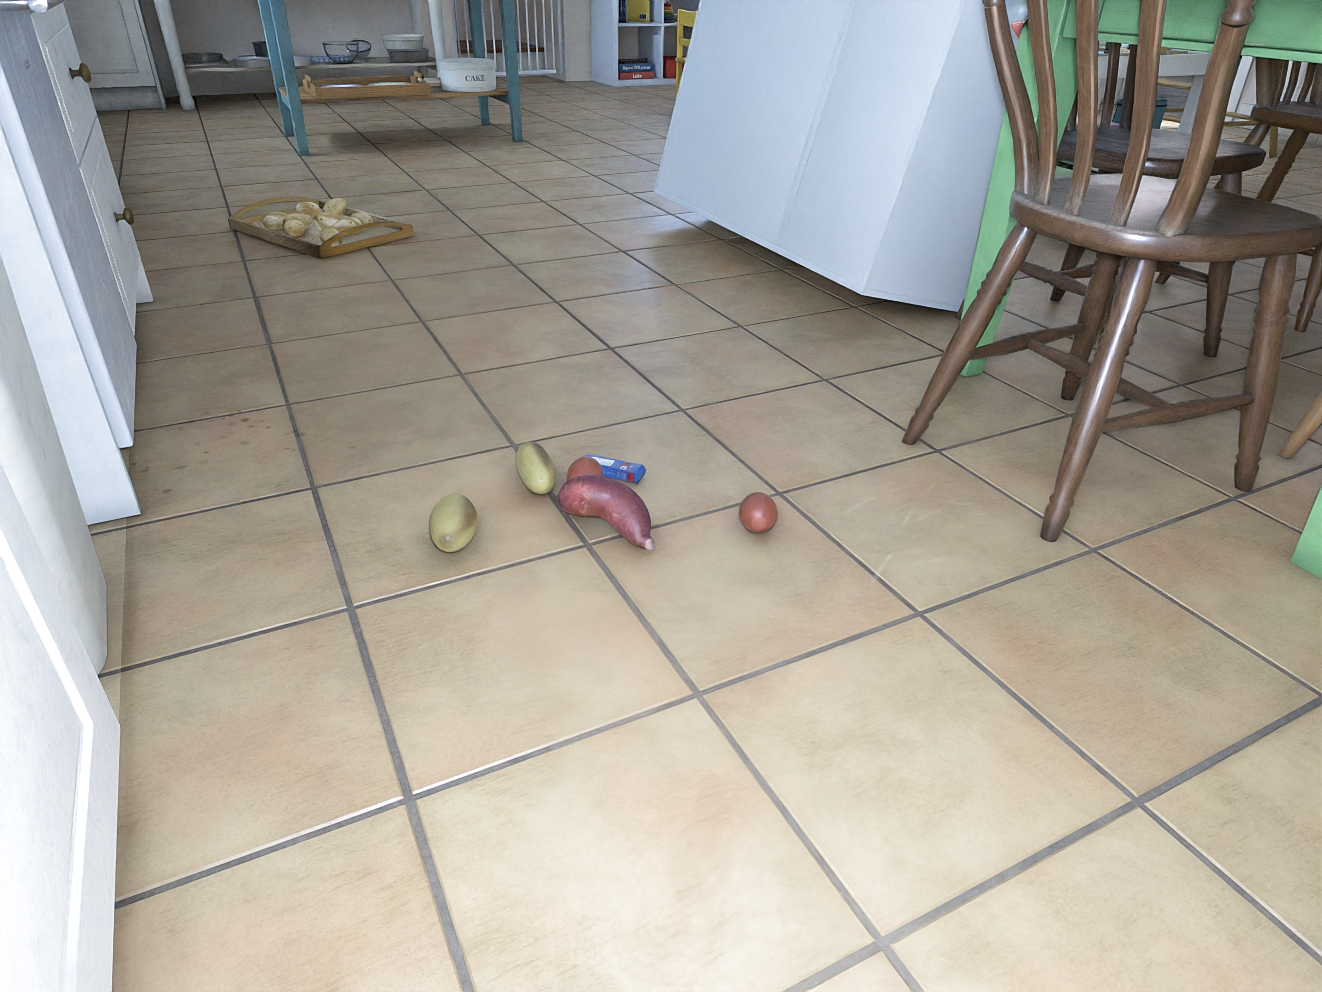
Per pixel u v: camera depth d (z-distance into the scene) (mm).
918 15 1862
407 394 1712
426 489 1408
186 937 758
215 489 1394
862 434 1606
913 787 915
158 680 1026
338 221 2612
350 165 3581
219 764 921
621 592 1191
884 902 801
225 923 770
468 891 802
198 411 1630
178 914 776
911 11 1880
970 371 1831
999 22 1230
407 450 1518
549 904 793
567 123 4623
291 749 941
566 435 1582
